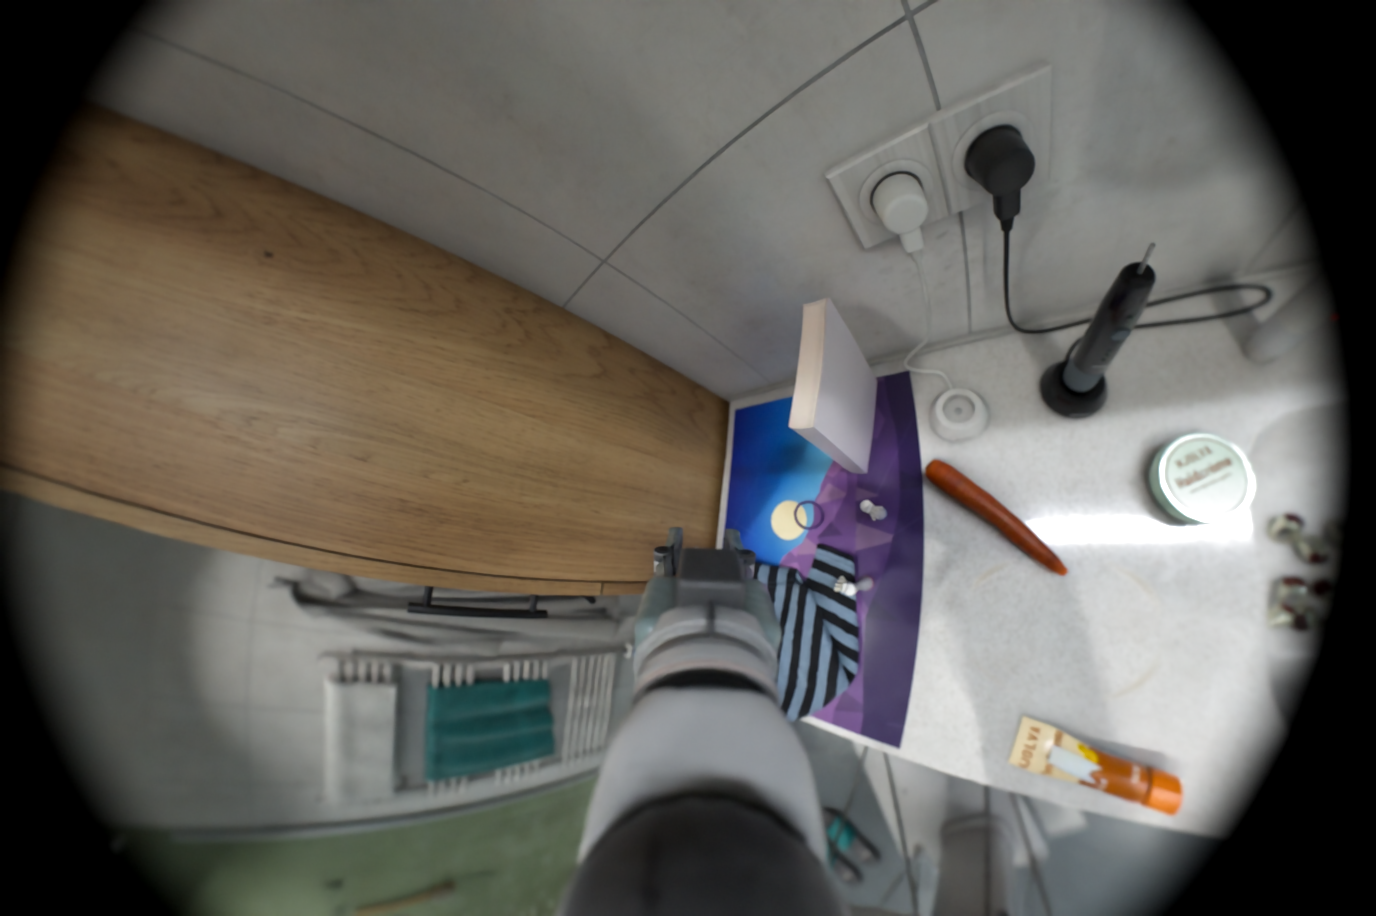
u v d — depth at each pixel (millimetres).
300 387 180
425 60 102
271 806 335
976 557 227
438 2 74
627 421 425
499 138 163
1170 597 88
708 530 511
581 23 96
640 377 449
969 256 188
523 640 1065
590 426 385
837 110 125
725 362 456
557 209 230
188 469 112
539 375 345
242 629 452
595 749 1077
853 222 192
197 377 119
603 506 384
